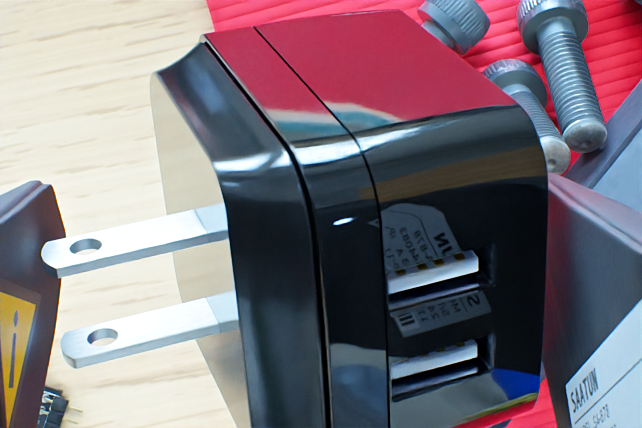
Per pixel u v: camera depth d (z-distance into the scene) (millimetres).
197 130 132
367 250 123
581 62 221
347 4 241
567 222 127
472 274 133
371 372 131
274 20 241
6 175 245
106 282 245
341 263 123
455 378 137
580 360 126
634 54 241
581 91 215
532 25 230
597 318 119
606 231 114
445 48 145
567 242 128
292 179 121
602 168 211
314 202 120
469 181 125
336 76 138
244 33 151
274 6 241
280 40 148
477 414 140
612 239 112
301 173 121
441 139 125
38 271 136
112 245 136
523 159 126
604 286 115
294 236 122
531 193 128
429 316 130
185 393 245
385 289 126
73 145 245
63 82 245
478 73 138
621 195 206
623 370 110
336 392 130
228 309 135
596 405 120
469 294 131
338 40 147
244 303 130
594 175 211
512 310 134
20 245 128
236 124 131
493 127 127
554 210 133
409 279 130
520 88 228
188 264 155
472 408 139
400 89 134
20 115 245
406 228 124
